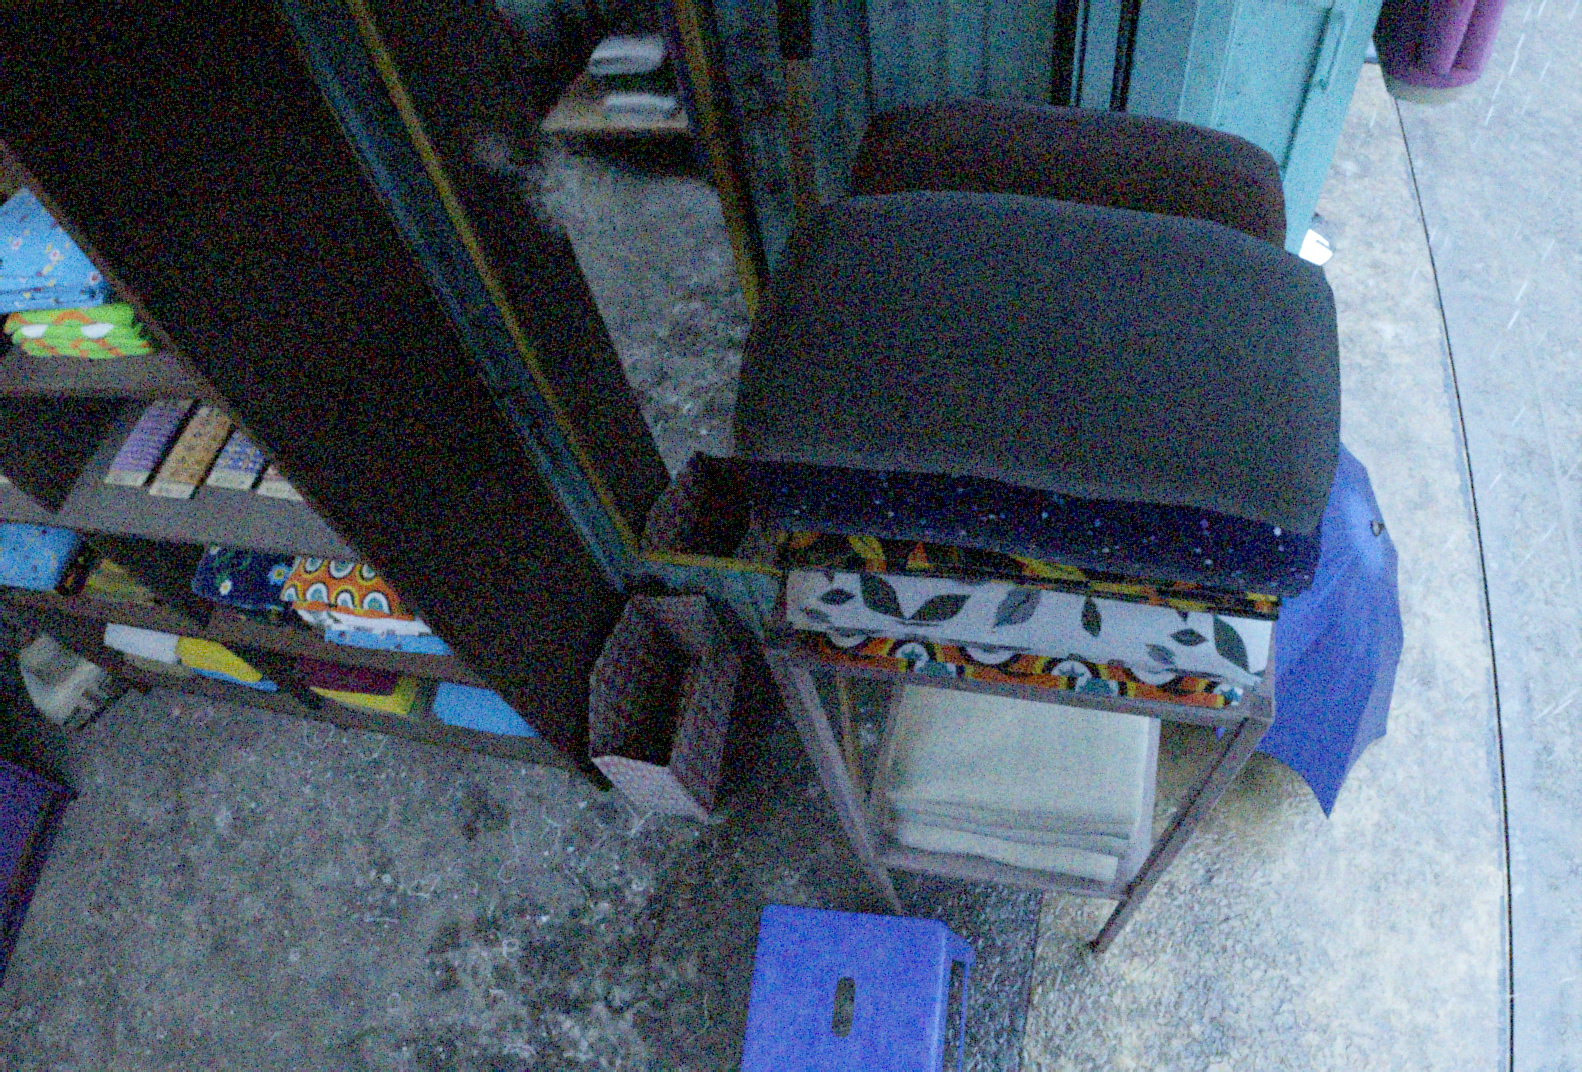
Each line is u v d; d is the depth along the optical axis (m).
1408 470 2.354
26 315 0.728
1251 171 0.616
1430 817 1.956
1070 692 0.757
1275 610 0.635
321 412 0.923
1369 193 2.871
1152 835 1.919
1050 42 0.741
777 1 0.694
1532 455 2.425
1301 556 0.566
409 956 1.729
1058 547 0.579
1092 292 0.491
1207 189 0.608
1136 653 0.691
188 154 0.649
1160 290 0.497
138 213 0.614
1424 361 2.533
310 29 0.733
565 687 1.660
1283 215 0.622
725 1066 1.689
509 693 1.461
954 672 0.745
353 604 1.288
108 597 1.443
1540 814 1.980
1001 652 0.741
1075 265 0.502
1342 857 1.913
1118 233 0.519
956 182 0.614
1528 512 2.338
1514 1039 1.774
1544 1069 1.745
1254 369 0.478
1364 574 1.659
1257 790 1.968
